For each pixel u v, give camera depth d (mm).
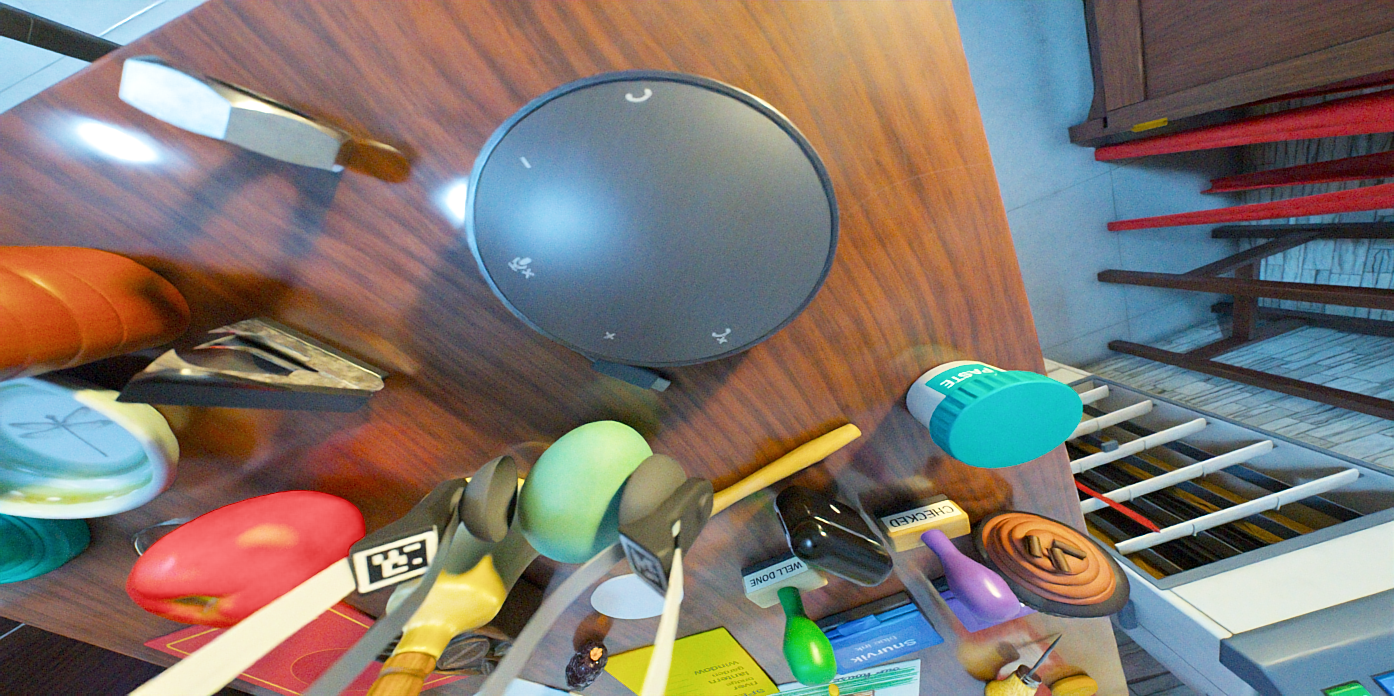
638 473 127
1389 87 682
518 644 73
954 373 168
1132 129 709
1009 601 163
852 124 131
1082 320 1059
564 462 135
